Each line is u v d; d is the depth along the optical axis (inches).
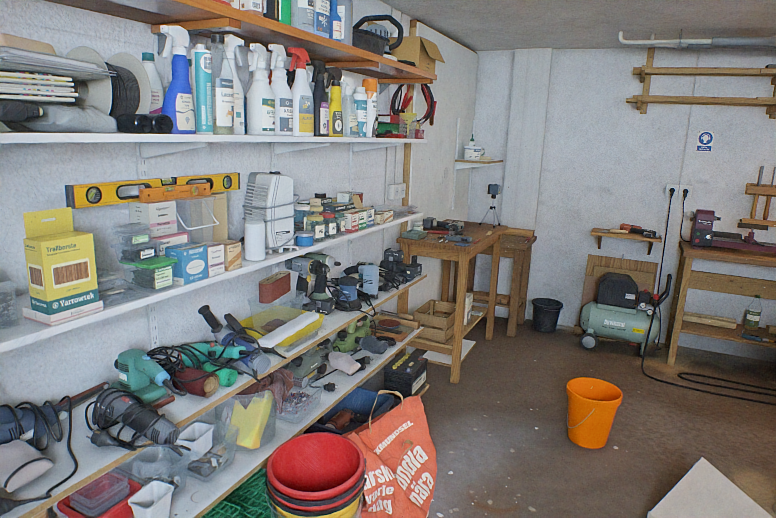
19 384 49.56
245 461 67.14
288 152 83.90
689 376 131.03
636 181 148.01
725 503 70.00
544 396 118.65
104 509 56.88
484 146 165.19
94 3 47.66
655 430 105.49
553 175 157.75
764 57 128.95
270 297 75.31
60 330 41.35
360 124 82.62
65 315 41.85
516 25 121.40
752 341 128.31
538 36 133.02
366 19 91.55
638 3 96.28
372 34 78.93
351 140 79.49
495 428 104.79
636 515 80.66
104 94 45.65
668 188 143.36
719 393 121.08
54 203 50.51
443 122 139.65
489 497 84.21
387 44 90.91
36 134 37.56
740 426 107.55
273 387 68.97
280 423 76.41
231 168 72.59
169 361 58.44
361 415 103.63
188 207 66.45
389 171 118.87
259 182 67.52
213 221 65.35
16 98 37.03
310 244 73.66
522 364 135.34
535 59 150.86
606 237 154.55
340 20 72.11
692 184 141.91
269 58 76.52
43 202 49.50
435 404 113.51
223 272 58.32
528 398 117.51
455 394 118.27
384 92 111.35
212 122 53.89
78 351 54.98
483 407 112.92
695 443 101.01
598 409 95.37
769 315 139.61
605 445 99.80
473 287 171.51
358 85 101.05
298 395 81.83
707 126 137.62
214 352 65.04
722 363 139.53
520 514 80.46
